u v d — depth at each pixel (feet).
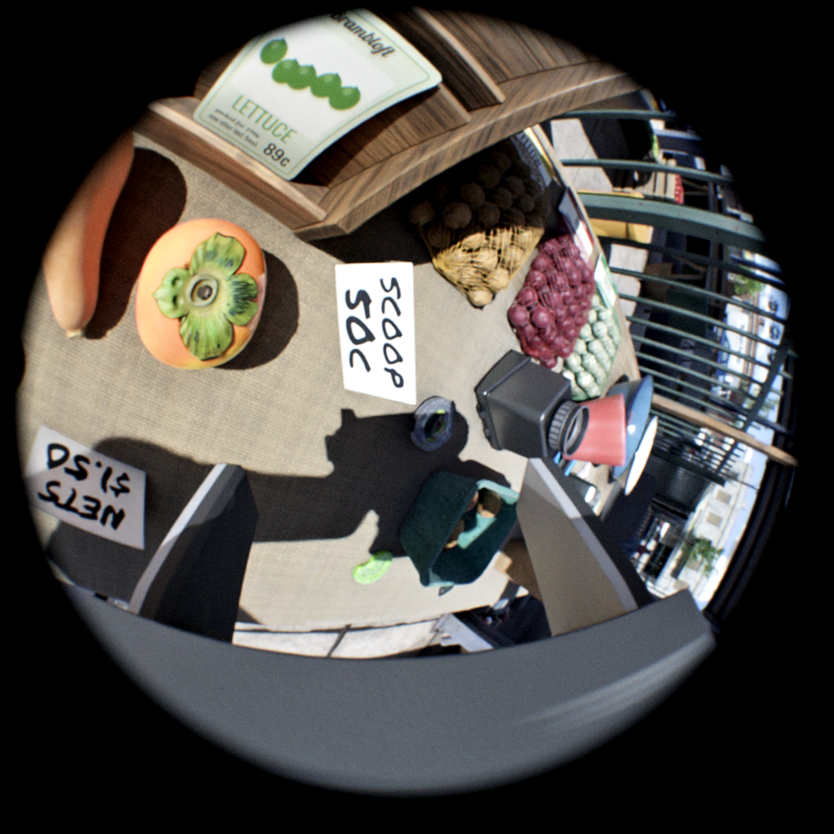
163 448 0.634
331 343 0.830
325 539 1.003
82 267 0.343
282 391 0.788
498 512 1.301
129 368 0.542
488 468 1.429
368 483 1.042
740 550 21.377
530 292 1.144
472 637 6.677
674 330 2.881
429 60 0.330
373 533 1.124
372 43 0.272
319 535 0.984
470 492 1.011
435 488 1.138
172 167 0.455
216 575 0.214
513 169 0.801
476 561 1.281
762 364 2.062
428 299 0.970
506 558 1.804
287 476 0.861
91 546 0.531
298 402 0.823
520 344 1.309
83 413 0.487
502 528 1.274
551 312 1.215
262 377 0.747
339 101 0.381
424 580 1.013
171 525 0.681
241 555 0.268
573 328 1.239
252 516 0.307
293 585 0.976
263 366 0.741
